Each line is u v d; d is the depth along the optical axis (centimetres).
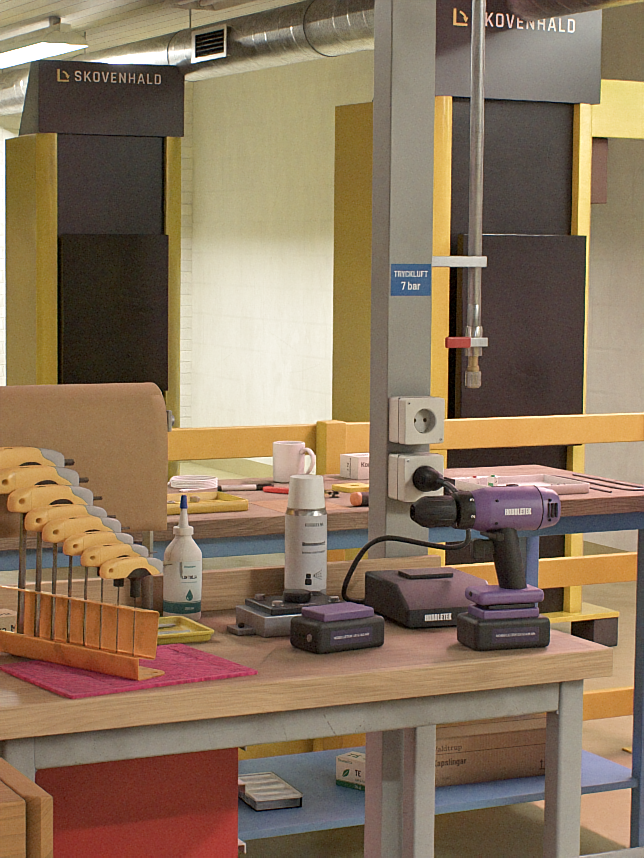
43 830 163.6
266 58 873.9
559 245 703.6
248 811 450.2
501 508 273.5
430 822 317.3
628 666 697.6
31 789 165.5
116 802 310.7
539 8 678.6
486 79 691.7
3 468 260.6
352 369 734.9
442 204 687.3
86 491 264.2
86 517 256.5
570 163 716.3
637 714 480.3
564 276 705.7
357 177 726.9
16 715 238.8
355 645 273.5
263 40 864.9
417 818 316.1
